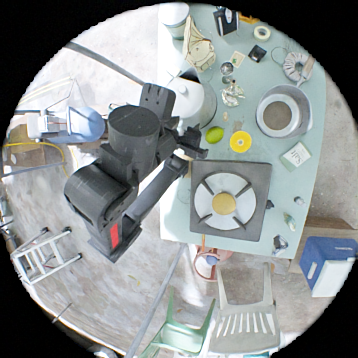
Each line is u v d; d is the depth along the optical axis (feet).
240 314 3.679
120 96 4.694
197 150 0.946
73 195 0.614
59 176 6.341
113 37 4.220
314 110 1.602
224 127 1.930
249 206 1.854
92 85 4.840
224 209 1.866
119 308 7.792
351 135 3.310
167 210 2.465
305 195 1.874
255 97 1.745
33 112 4.411
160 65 1.919
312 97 1.570
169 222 2.514
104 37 4.281
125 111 0.617
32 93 5.643
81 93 5.026
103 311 8.398
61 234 6.497
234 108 1.841
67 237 7.308
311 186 1.827
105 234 0.837
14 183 7.686
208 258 3.261
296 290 4.841
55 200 6.833
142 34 4.005
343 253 2.665
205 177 1.892
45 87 5.361
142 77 4.365
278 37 1.471
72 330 11.531
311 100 1.583
